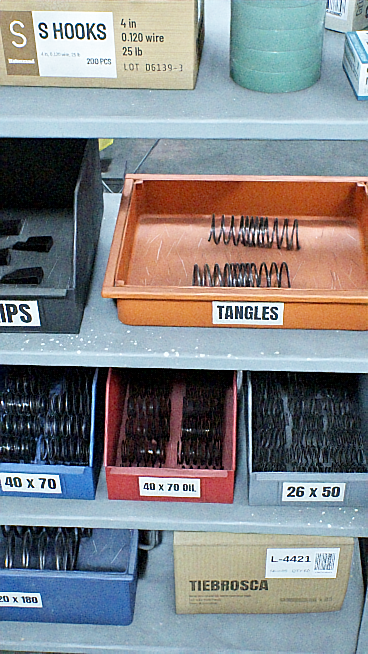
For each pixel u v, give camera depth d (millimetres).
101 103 1098
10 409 1645
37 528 1980
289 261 1453
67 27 1085
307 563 1705
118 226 1412
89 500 1552
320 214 1545
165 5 1057
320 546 1675
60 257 1475
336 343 1300
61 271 1445
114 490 1536
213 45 1228
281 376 1778
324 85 1123
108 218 1570
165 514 1525
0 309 1305
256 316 1311
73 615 1779
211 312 1312
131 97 1109
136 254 1477
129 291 1281
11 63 1120
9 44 1105
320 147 3583
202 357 1288
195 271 1394
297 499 1520
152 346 1304
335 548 1676
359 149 3563
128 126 1071
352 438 1623
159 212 1561
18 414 1706
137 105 1091
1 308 1304
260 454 1567
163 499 1542
